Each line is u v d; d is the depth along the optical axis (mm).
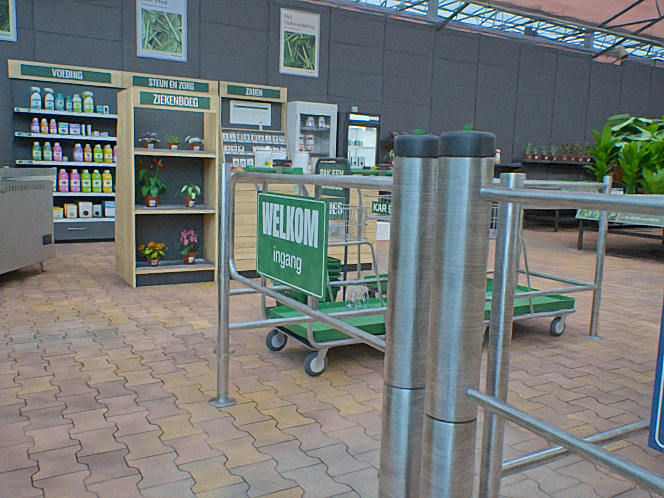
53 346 3249
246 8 8365
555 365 3204
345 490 1895
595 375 3066
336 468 2032
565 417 2523
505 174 1276
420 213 1335
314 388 2756
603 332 3914
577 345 3595
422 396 1402
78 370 2893
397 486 1424
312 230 1811
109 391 2643
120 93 4922
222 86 8186
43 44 7187
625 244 9041
